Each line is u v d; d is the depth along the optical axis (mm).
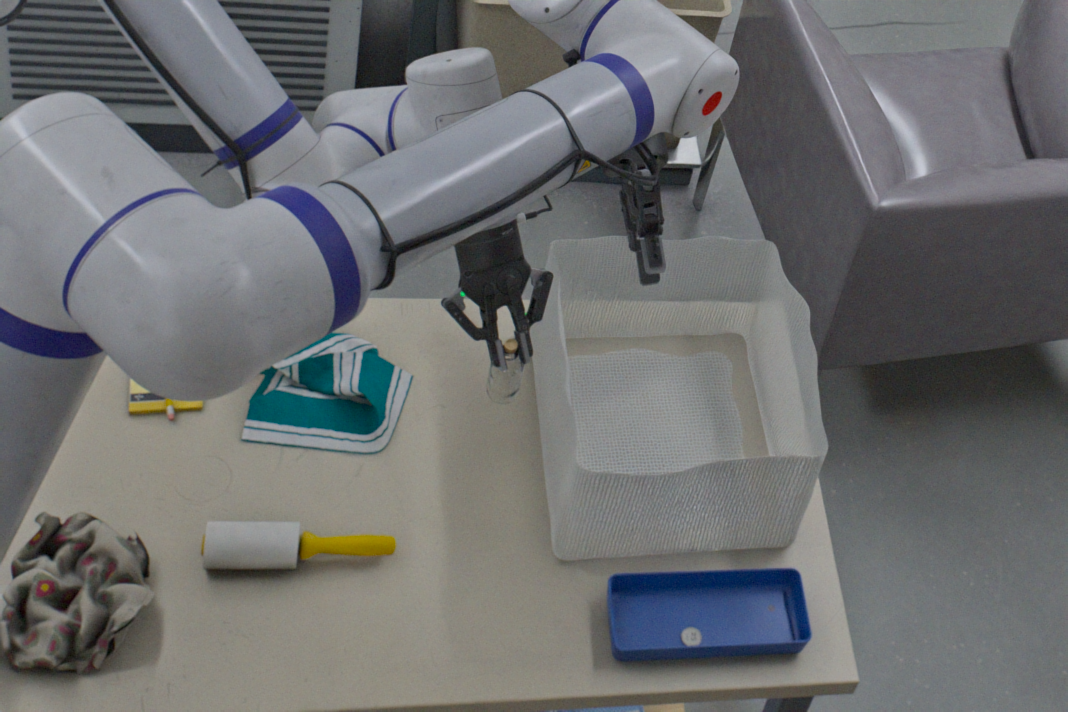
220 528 1997
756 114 3374
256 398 2180
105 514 2032
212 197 3516
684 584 2124
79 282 1338
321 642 1976
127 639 1927
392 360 2286
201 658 1931
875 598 3174
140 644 1927
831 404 3484
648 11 1791
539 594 2083
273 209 1401
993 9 4589
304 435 2169
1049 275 3171
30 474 1457
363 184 1474
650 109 1710
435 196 1502
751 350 2429
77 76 3384
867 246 2953
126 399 2152
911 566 3242
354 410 2209
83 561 1953
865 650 3090
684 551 2172
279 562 2004
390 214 1466
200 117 1851
